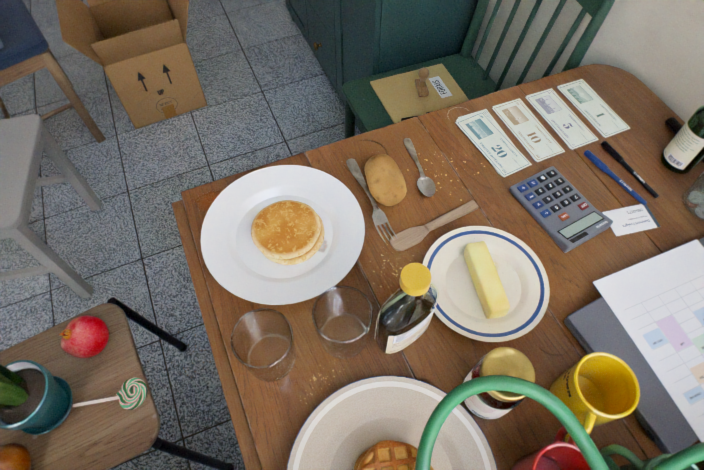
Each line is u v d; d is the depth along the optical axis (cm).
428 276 55.0
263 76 210.6
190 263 80.1
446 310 71.4
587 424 56.1
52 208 173.6
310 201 83.2
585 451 51.1
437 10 138.9
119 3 190.7
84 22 174.9
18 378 84.0
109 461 87.6
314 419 62.6
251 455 64.5
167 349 145.6
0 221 116.8
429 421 55.7
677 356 66.5
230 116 197.7
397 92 138.2
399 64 150.6
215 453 130.0
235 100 202.6
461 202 83.7
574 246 77.7
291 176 84.4
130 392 93.2
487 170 87.5
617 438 63.1
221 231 78.7
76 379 95.7
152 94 185.1
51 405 85.6
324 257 77.3
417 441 62.7
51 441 89.3
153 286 156.9
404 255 78.2
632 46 102.2
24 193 121.9
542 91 98.4
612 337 68.2
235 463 128.7
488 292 70.4
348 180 86.3
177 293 155.5
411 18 137.6
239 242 78.9
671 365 65.8
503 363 56.9
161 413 135.6
